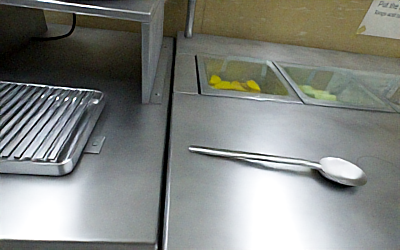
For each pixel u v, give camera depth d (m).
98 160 0.269
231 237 0.196
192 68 0.460
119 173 0.258
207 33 0.664
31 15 0.506
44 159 0.255
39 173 0.237
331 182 0.262
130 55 0.521
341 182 0.252
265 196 0.235
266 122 0.342
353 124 0.370
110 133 0.308
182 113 0.332
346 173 0.270
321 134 0.336
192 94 0.379
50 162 0.253
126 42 0.582
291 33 0.672
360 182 0.256
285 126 0.340
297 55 0.615
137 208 0.227
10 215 0.206
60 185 0.236
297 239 0.202
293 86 0.447
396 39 0.695
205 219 0.206
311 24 0.658
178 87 0.391
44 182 0.237
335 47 0.703
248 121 0.338
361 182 0.256
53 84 0.385
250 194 0.234
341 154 0.305
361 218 0.228
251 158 0.264
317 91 0.549
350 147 0.319
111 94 0.384
